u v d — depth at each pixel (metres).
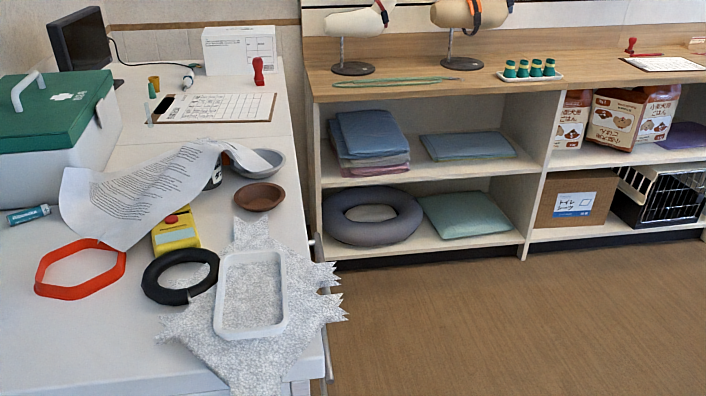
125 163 0.786
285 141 0.855
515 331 1.591
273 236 0.615
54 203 0.672
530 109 1.746
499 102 1.937
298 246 0.597
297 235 0.616
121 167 0.774
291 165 0.778
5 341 0.470
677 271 1.844
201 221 0.644
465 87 1.488
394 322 1.627
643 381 1.425
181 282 0.520
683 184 1.985
